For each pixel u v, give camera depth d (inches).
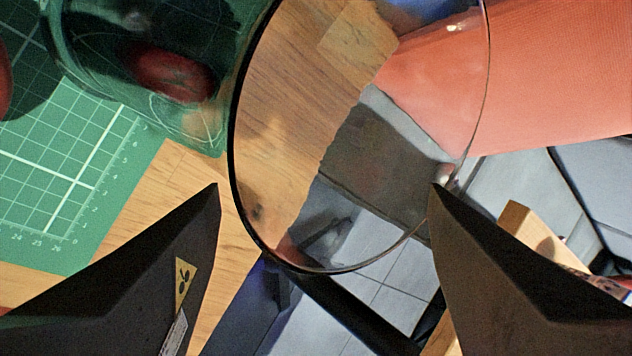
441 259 4.50
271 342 62.11
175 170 10.72
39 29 7.98
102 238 10.09
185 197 11.15
